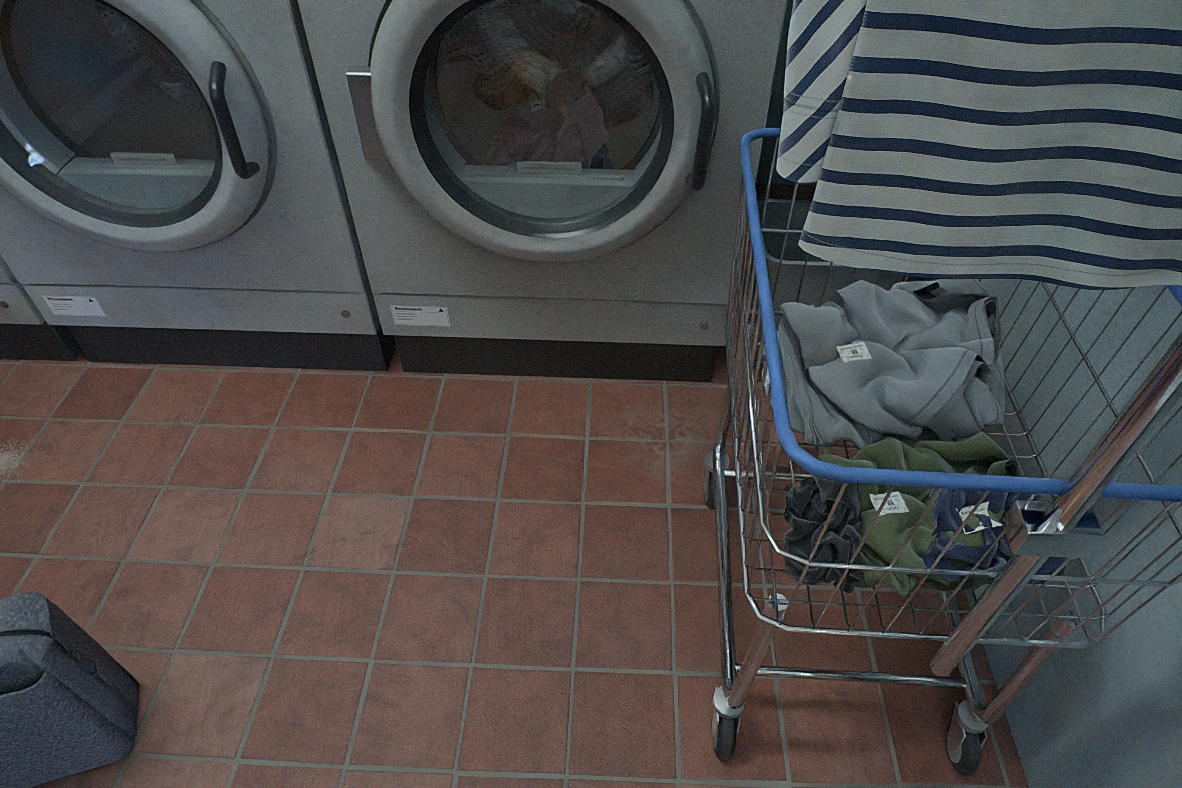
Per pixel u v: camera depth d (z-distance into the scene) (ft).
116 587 4.010
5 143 3.805
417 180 3.833
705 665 3.777
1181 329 2.565
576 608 3.994
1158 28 1.569
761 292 2.295
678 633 3.897
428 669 3.735
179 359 5.186
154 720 3.522
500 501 4.474
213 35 3.394
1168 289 2.633
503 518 4.381
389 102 3.533
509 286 4.514
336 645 3.814
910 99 1.649
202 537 4.246
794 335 3.184
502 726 3.545
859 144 1.721
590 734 3.529
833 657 3.817
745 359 2.769
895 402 2.911
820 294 4.692
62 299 4.692
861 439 2.955
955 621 3.544
